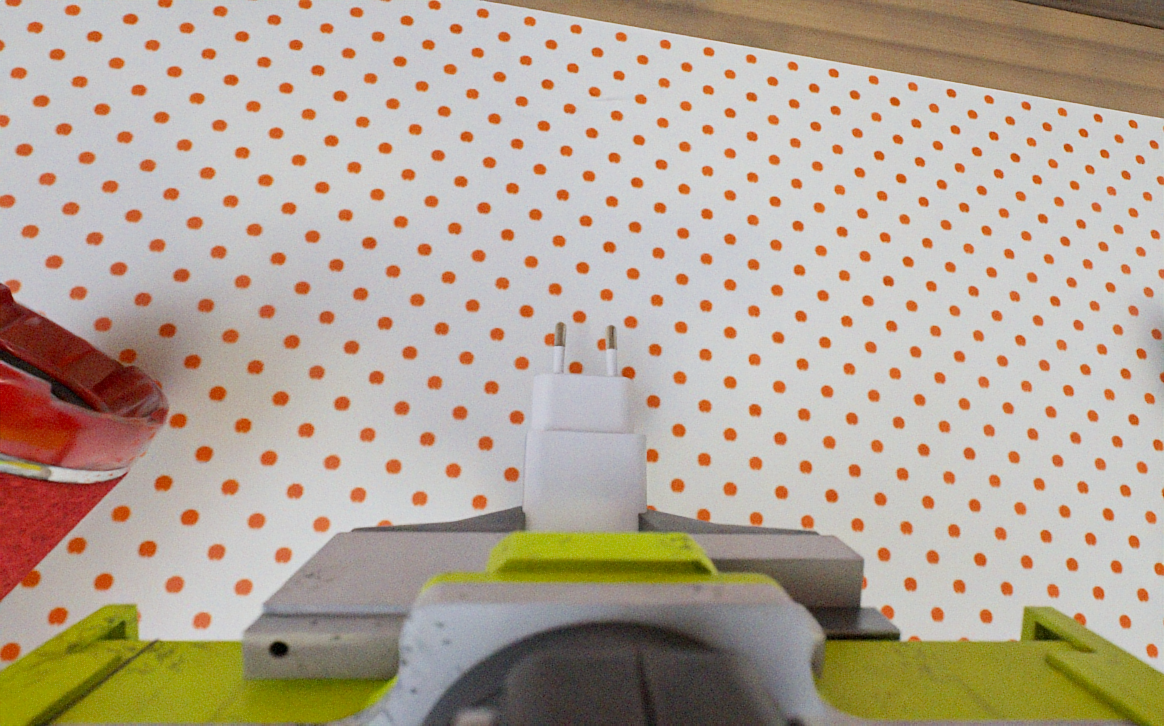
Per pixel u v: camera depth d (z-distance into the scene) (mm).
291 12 202
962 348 211
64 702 73
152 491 160
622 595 67
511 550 75
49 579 152
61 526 126
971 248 222
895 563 188
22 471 109
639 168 208
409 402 177
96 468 124
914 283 214
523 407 181
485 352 184
